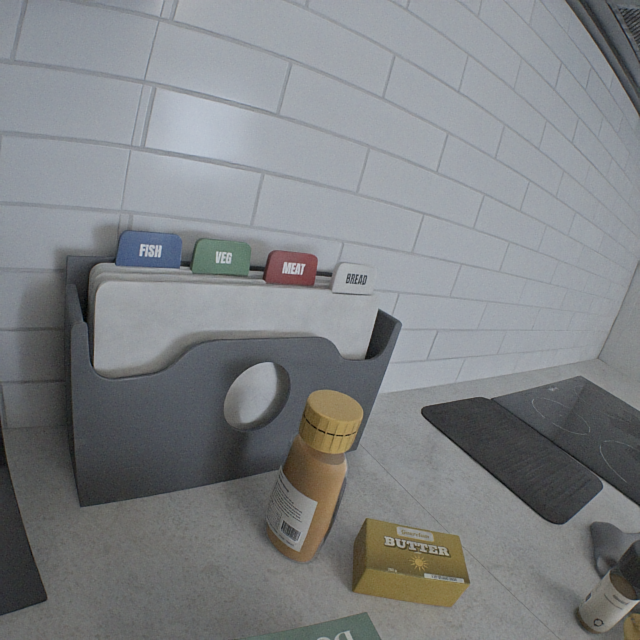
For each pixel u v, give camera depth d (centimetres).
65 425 41.4
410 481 48.7
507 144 58.6
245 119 37.3
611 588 28.4
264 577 31.5
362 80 41.5
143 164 34.4
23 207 30.2
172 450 35.5
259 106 37.4
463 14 43.3
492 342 82.9
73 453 31.7
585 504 49.8
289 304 38.8
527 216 70.3
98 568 27.5
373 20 38.4
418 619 30.2
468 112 51.5
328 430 28.6
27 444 36.8
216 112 35.6
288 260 39.1
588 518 47.4
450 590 30.7
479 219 62.8
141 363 32.4
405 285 60.2
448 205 57.6
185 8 29.2
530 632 29.6
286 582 31.6
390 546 33.1
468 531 42.0
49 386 38.5
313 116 40.8
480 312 74.9
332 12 35.8
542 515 46.2
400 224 54.2
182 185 37.3
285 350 37.7
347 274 41.5
